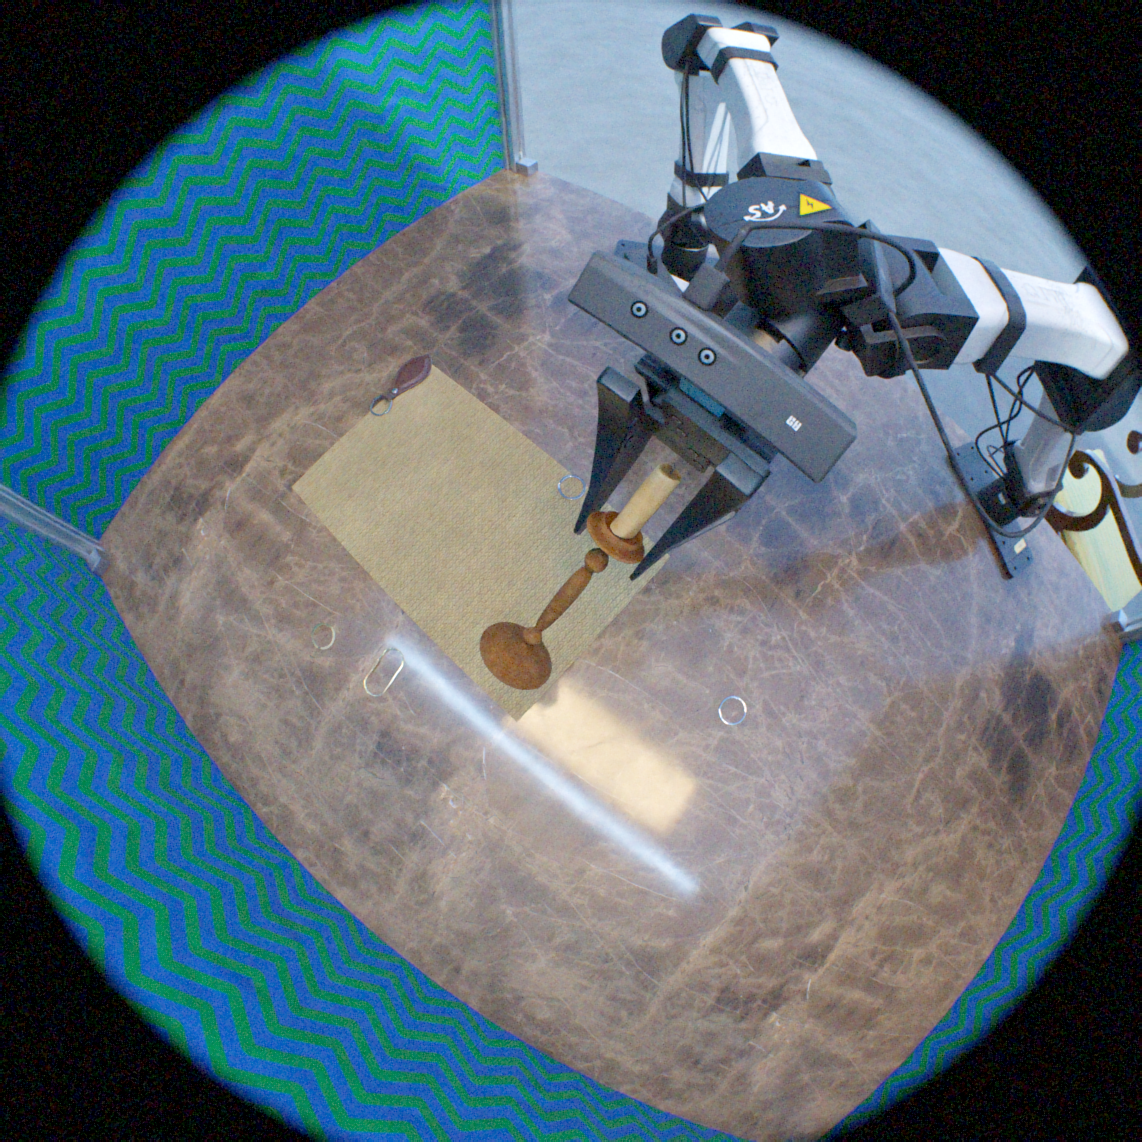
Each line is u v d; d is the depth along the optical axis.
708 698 0.555
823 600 0.581
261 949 0.320
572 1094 0.384
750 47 0.290
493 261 0.708
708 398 0.237
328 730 0.544
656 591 0.583
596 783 0.534
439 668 0.562
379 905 0.496
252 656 0.563
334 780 0.530
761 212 0.199
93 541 0.581
